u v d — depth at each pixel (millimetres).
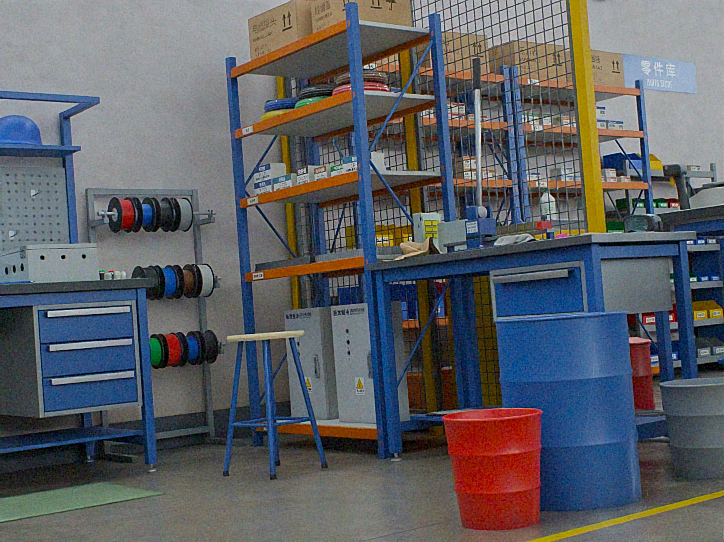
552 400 3137
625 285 3744
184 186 5726
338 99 4710
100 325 4610
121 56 5567
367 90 4688
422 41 4974
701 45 8521
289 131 5457
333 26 4720
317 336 5172
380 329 4489
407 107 5051
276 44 5233
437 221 4638
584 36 4367
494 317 3974
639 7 8098
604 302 3674
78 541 3218
